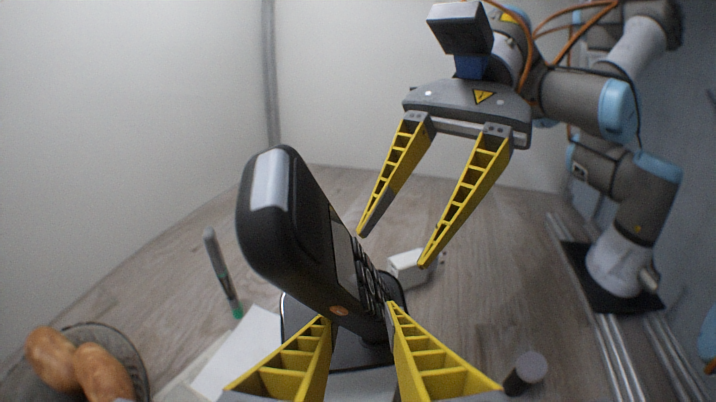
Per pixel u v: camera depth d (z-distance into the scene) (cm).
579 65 47.7
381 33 62.3
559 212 54.5
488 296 33.2
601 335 21.1
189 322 28.0
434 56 61.2
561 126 57.0
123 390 12.4
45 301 18.6
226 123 63.3
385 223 52.4
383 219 53.8
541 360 18.0
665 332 15.3
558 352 22.3
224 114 61.9
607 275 25.4
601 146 28.1
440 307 32.3
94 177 29.7
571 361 20.5
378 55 65.4
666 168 16.7
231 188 68.9
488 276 37.0
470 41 15.9
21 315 13.8
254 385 6.0
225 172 66.2
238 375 22.0
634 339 19.0
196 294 32.9
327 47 68.1
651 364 14.5
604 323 21.1
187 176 53.2
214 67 54.3
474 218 53.4
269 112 79.7
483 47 15.9
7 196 13.5
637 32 13.4
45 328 13.1
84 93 24.4
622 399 12.3
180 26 40.3
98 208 31.1
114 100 31.0
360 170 80.2
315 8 63.4
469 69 18.6
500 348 25.0
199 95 52.1
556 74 21.0
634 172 22.2
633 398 10.9
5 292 12.1
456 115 19.7
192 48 45.8
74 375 11.9
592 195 119.7
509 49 19.3
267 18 65.4
